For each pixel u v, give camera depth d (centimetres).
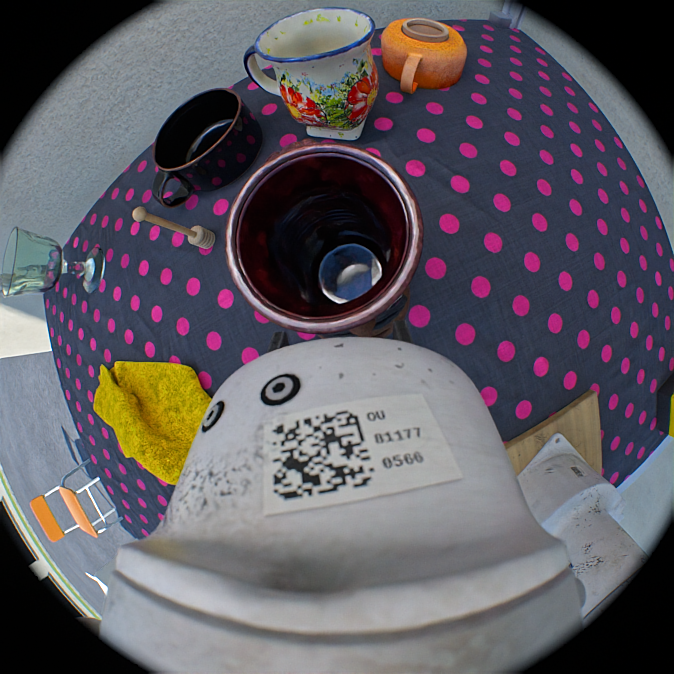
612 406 20.8
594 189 19.2
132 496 33.1
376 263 23.7
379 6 22.4
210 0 13.3
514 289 22.5
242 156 22.8
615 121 19.2
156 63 20.8
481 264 22.8
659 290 18.0
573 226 20.5
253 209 12.0
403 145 23.0
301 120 19.8
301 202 14.3
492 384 23.5
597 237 19.9
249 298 11.7
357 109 17.9
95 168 33.3
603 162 18.2
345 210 16.9
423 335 24.2
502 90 19.9
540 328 22.2
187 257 27.5
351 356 5.3
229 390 5.6
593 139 18.0
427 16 24.9
